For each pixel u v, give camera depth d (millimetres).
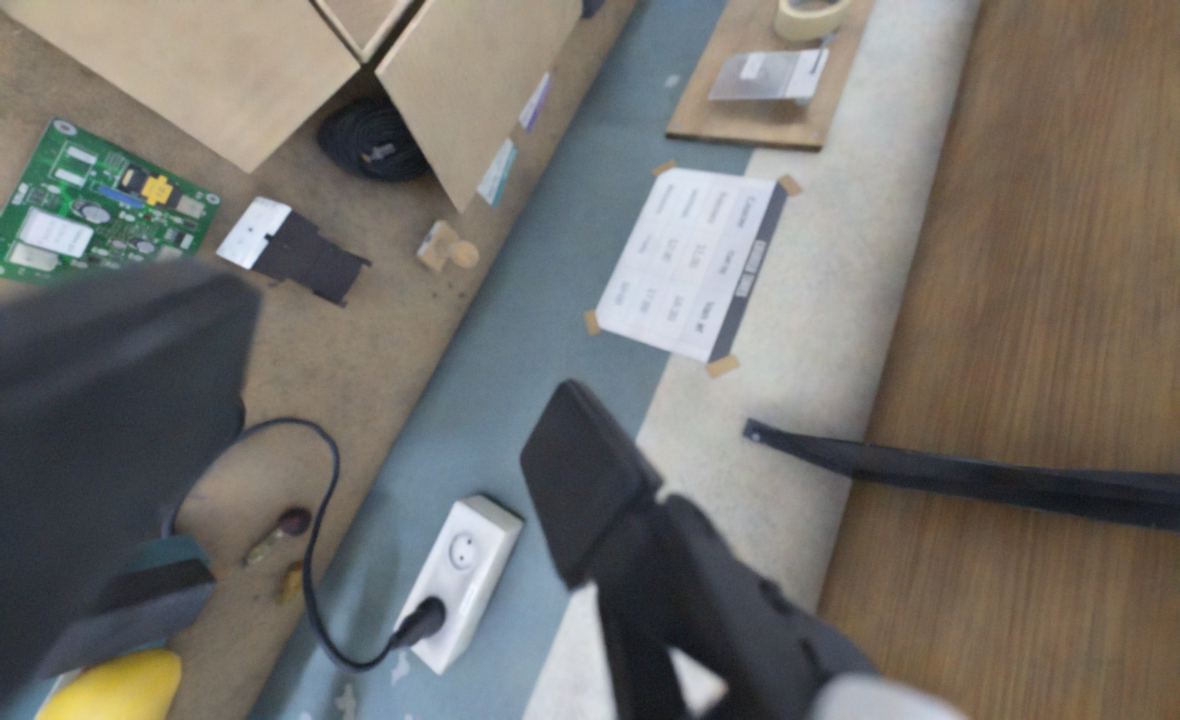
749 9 480
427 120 198
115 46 108
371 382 358
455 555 310
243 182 216
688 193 422
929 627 169
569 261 440
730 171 417
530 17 248
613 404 364
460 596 293
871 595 215
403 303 360
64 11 98
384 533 389
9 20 135
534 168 479
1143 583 105
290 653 374
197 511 255
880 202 355
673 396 350
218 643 304
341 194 270
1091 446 132
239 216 220
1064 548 128
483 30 210
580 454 60
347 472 370
